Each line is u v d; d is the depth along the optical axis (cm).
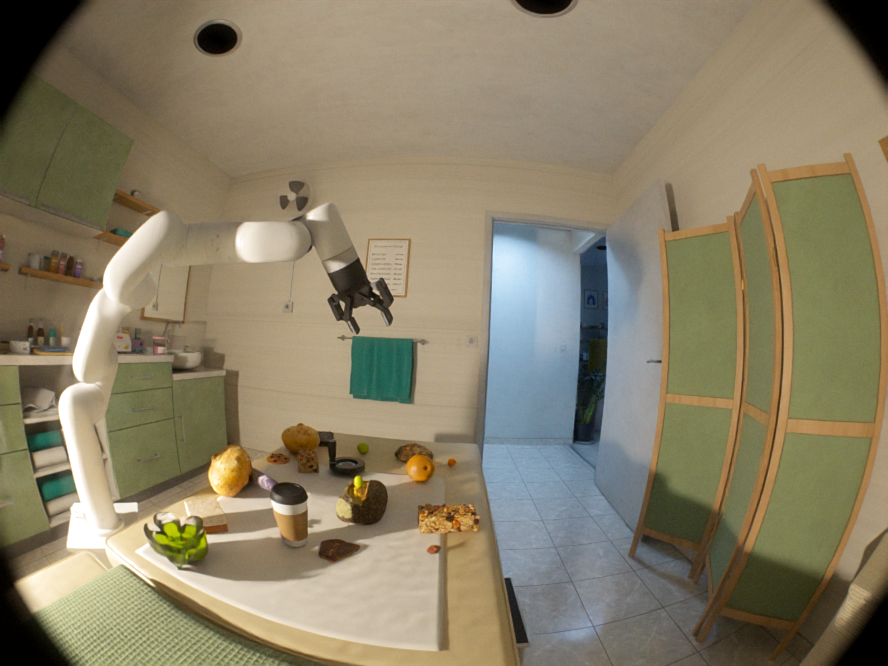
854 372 37.3
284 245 52.5
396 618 31.8
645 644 66.3
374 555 47.0
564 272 370.8
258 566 36.4
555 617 94.3
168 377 154.1
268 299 249.0
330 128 202.9
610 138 195.1
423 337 245.9
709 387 112.8
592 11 87.3
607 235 242.4
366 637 27.3
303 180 251.8
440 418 244.0
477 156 248.4
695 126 122.0
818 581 27.0
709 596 66.2
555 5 88.9
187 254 46.9
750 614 44.4
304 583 35.7
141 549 26.8
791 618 28.5
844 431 37.8
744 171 94.1
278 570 37.1
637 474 167.3
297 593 33.0
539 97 165.5
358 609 32.5
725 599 56.1
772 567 46.4
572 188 247.6
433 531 56.9
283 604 29.7
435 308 246.4
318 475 79.2
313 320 247.7
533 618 95.3
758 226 73.0
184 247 45.8
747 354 95.1
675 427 125.3
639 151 192.7
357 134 214.7
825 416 45.3
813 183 44.9
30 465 36.1
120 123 97.0
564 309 369.6
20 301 50.2
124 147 95.5
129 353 129.5
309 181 251.6
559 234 372.2
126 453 109.4
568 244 371.7
